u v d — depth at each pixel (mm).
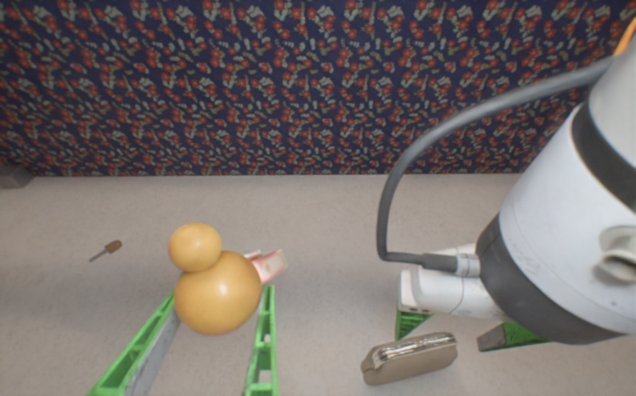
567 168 75
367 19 409
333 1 393
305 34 423
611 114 63
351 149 576
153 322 116
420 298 144
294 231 517
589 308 83
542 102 507
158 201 568
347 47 436
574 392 347
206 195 580
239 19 407
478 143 570
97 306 420
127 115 514
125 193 583
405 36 426
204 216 541
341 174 625
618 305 76
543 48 441
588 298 81
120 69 456
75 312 414
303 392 346
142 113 512
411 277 156
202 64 452
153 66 453
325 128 540
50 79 466
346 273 458
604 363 369
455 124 90
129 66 452
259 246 494
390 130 545
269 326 125
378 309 418
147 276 454
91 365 366
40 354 375
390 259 131
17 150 567
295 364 367
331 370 363
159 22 409
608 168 65
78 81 469
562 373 361
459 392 347
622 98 61
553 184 80
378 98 497
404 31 421
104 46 431
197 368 364
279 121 528
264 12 401
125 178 615
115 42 427
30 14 399
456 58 450
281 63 452
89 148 566
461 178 617
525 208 92
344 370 363
